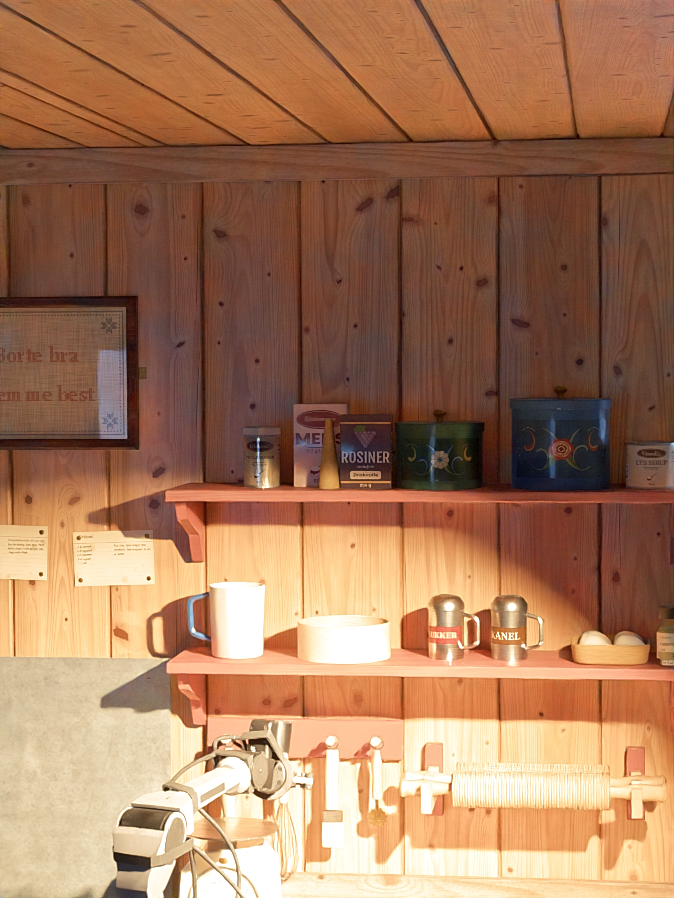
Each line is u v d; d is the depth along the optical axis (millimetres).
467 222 3791
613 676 3587
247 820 3744
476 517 3814
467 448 3641
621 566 3786
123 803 3891
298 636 3720
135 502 3892
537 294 3782
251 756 3155
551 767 3732
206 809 3911
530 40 2553
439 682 3837
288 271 3836
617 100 3174
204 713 3877
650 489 3610
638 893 3779
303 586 3871
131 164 3843
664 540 3774
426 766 3825
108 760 3891
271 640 3872
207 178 3826
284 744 3236
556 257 3774
